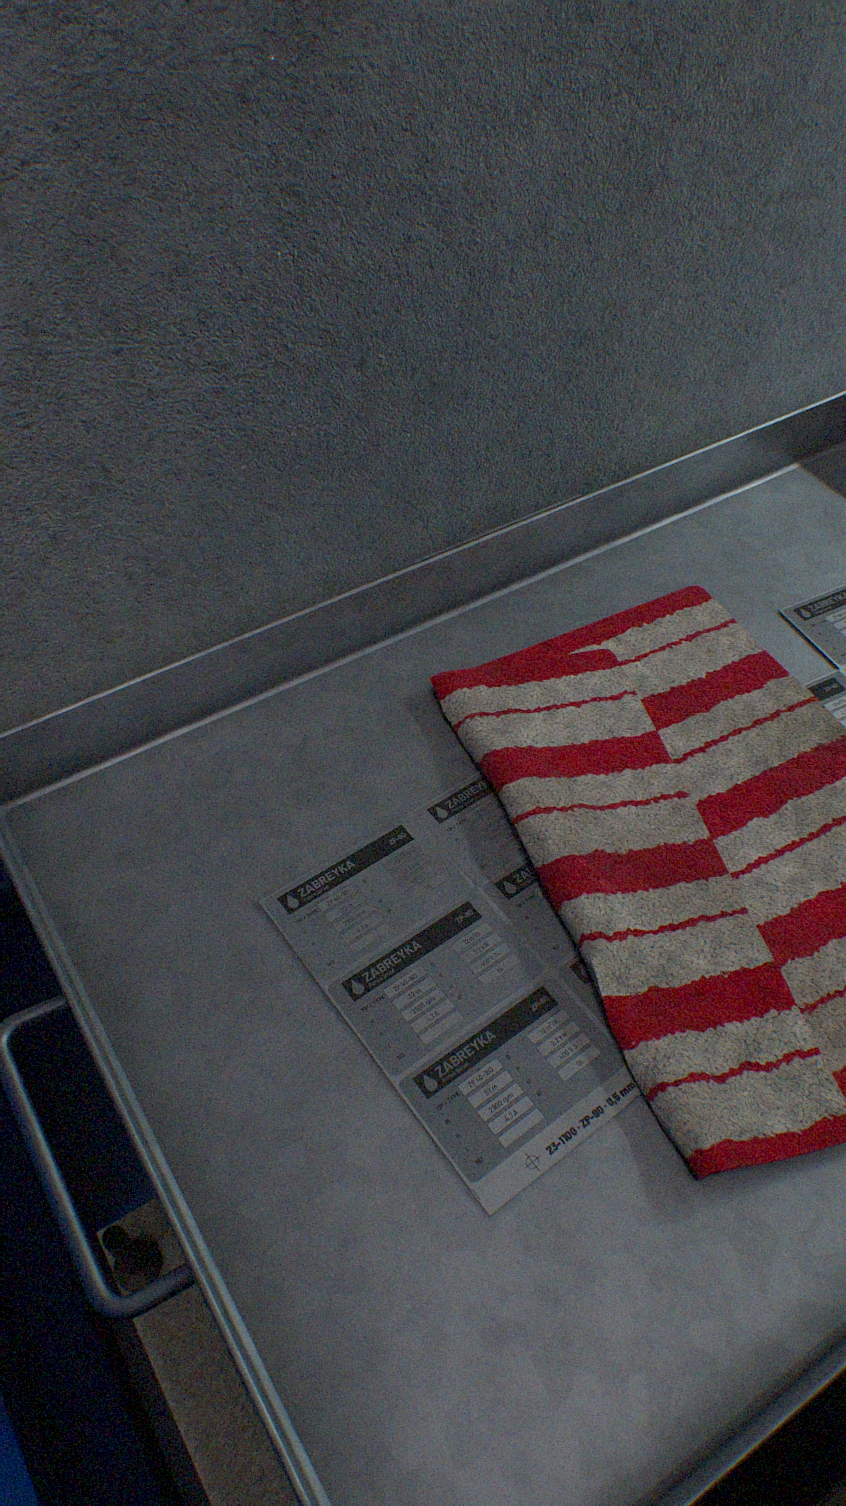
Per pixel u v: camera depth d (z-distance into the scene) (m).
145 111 0.604
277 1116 0.426
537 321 0.890
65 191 0.610
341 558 0.958
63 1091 0.748
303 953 0.471
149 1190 0.971
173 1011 0.454
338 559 0.956
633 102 0.788
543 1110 0.429
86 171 0.609
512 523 0.597
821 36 0.845
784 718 0.563
